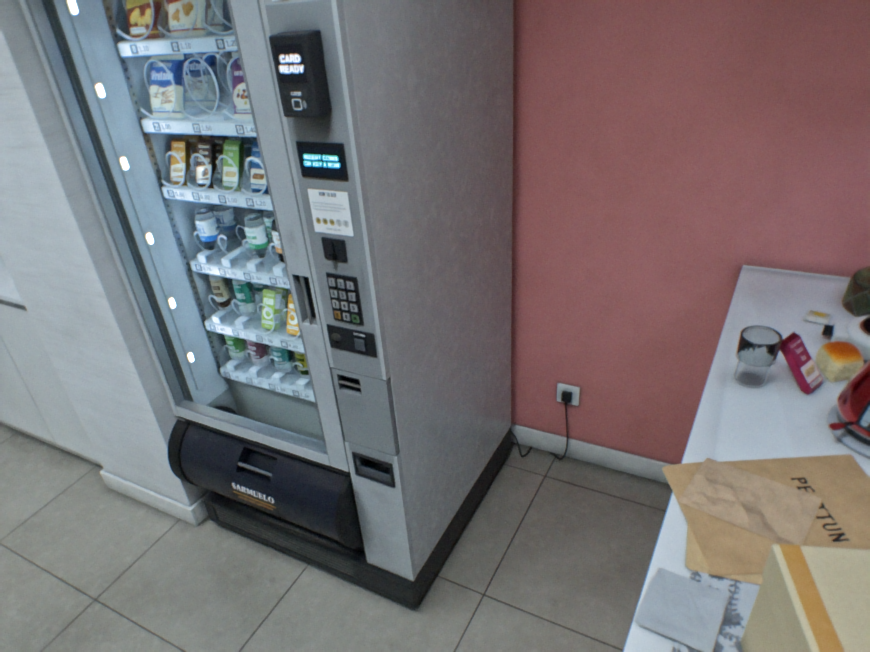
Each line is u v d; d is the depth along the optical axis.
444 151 1.544
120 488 2.649
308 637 2.019
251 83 1.272
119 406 2.280
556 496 2.387
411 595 1.987
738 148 1.694
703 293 1.947
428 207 1.534
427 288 1.622
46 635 2.135
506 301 2.157
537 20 1.775
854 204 1.628
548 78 1.842
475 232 1.808
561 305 2.213
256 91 1.276
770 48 1.546
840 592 0.742
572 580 2.081
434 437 1.869
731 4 1.538
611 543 2.185
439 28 1.404
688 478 1.198
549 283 2.190
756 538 1.069
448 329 1.790
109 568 2.347
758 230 1.775
